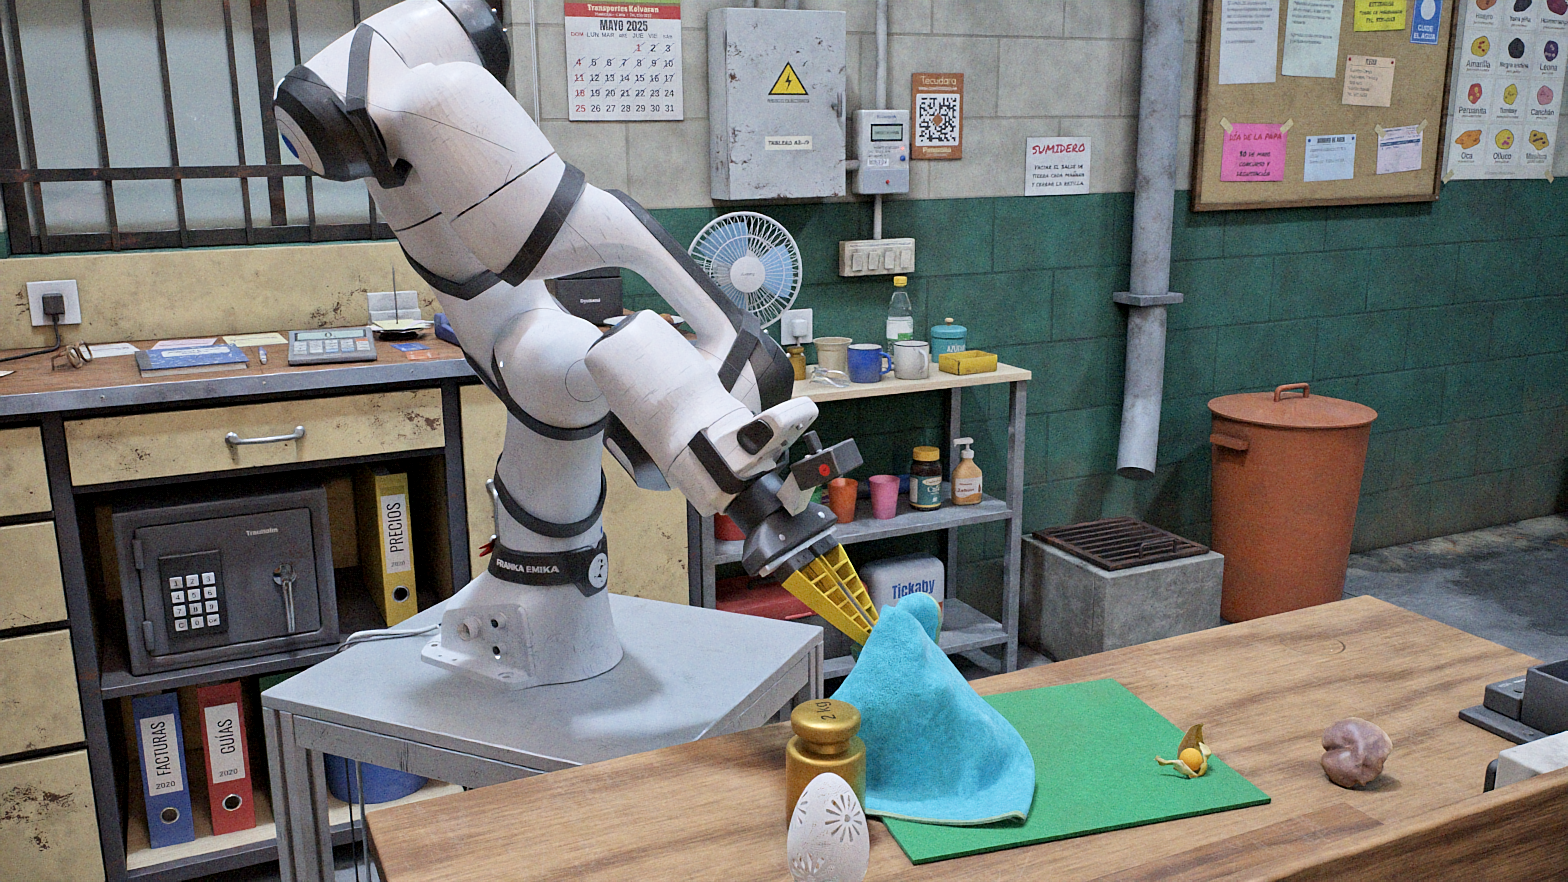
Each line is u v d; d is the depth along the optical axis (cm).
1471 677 126.5
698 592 271.2
